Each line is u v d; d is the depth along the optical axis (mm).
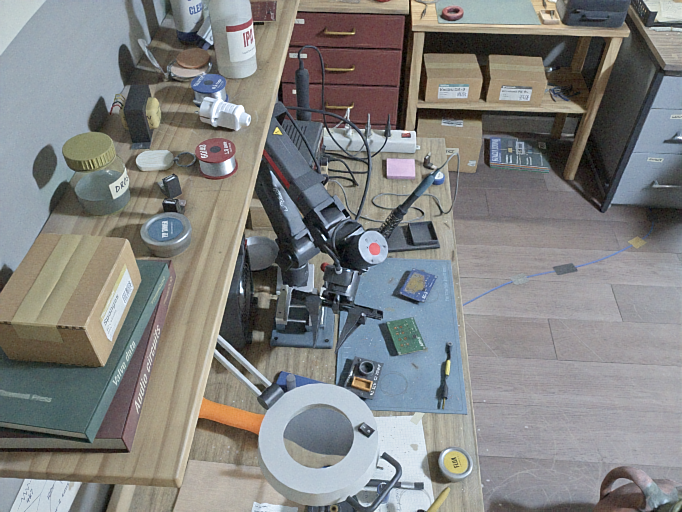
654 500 1459
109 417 547
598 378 2142
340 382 1194
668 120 2416
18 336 536
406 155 1714
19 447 553
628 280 2464
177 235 718
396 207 1407
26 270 563
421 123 2887
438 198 1585
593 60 2898
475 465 1080
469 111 2959
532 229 2672
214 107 884
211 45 1067
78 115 845
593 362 2188
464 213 2744
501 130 3189
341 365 1222
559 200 2807
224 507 1023
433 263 1418
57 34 779
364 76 2544
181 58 1025
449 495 1042
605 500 1581
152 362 616
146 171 839
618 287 2438
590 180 2910
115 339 580
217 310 669
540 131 3180
